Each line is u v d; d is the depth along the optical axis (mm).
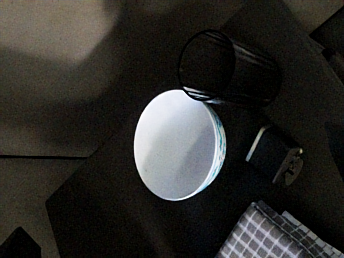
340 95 351
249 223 345
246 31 428
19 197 925
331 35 1020
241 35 433
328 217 352
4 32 623
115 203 568
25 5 593
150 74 908
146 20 741
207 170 436
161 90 516
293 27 388
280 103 395
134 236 536
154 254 508
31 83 767
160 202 505
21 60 699
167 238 493
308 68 375
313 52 373
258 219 339
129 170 551
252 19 423
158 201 508
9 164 959
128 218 547
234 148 432
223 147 390
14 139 918
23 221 895
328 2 917
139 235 529
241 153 425
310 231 344
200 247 456
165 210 498
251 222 343
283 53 395
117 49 783
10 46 656
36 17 625
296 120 382
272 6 406
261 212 352
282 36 397
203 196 458
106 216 582
